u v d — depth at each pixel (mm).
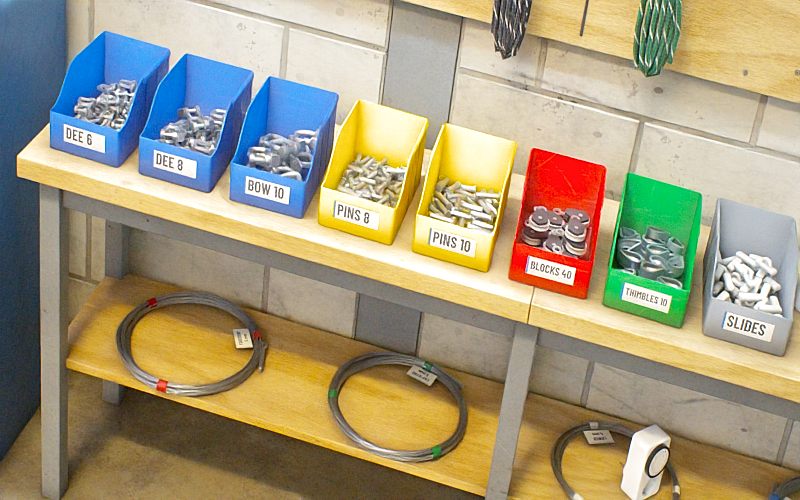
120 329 2737
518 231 2444
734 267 2397
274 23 2672
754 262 2413
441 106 2657
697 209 2426
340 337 2871
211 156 2374
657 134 2572
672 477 2647
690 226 2465
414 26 2602
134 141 2477
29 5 2565
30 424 2965
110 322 2786
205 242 2446
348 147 2512
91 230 2986
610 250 2453
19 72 2577
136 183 2396
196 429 3038
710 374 2255
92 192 2401
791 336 2327
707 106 2526
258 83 2732
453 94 2643
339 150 2434
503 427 2445
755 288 2358
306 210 2406
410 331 2892
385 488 2978
